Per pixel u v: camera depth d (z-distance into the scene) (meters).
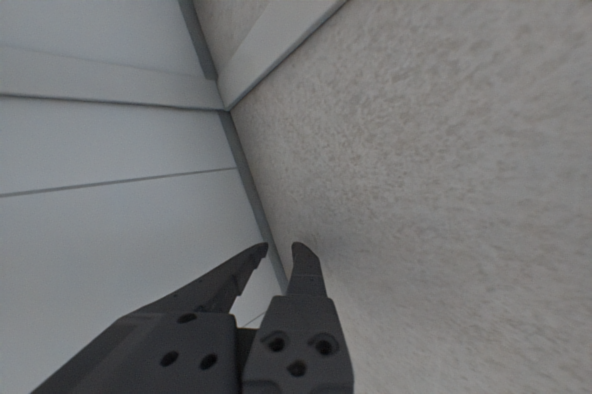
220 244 0.130
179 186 0.114
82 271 0.090
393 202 0.070
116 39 0.095
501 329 0.060
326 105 0.075
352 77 0.064
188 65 0.115
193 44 0.122
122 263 0.099
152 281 0.107
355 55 0.061
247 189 0.148
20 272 0.079
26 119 0.079
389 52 0.054
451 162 0.053
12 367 0.078
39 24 0.080
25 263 0.079
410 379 0.099
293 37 0.070
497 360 0.064
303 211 0.112
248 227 0.143
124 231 0.099
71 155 0.087
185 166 0.115
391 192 0.069
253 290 0.147
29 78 0.076
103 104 0.092
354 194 0.081
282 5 0.068
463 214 0.056
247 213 0.142
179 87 0.108
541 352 0.055
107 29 0.093
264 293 0.153
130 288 0.101
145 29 0.102
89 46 0.089
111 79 0.091
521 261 0.050
